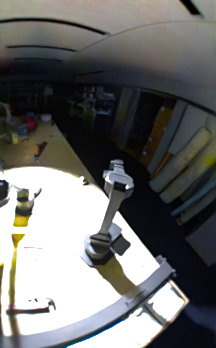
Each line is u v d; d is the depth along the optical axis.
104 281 0.505
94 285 0.478
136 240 0.740
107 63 1.975
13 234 0.543
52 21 0.384
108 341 0.245
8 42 0.554
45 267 0.479
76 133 4.244
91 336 0.258
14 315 0.224
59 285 0.432
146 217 2.013
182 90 1.668
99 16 0.398
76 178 1.063
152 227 1.872
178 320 0.731
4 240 0.493
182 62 0.898
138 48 0.957
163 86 1.946
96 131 4.328
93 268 0.548
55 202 0.813
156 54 0.974
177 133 2.409
